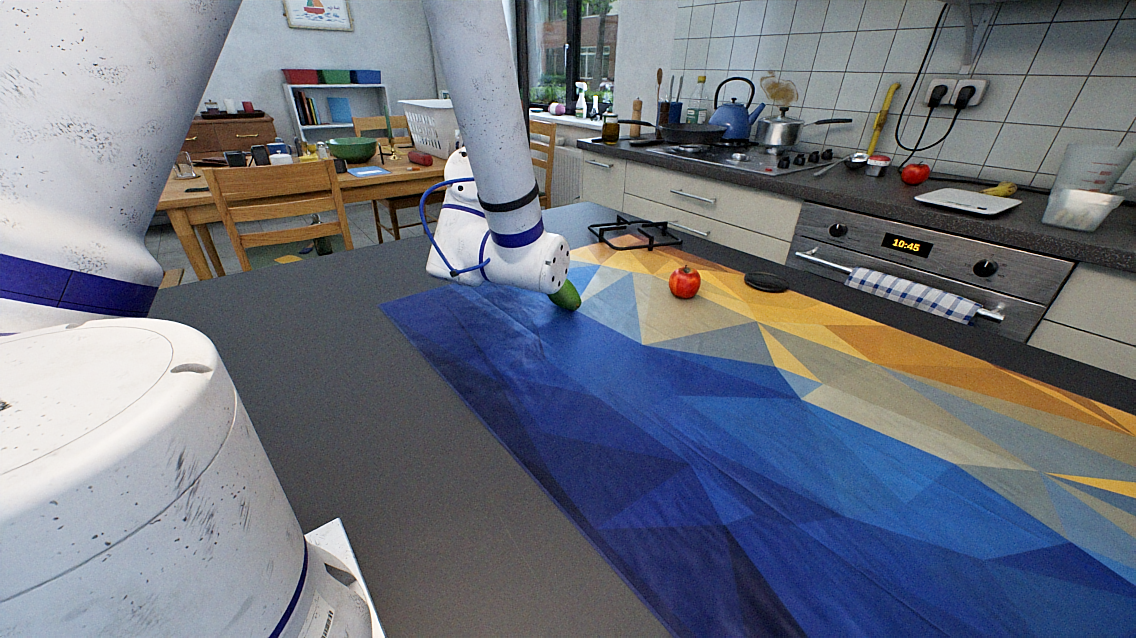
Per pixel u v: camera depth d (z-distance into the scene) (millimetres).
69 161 286
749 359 738
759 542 451
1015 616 393
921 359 747
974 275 1057
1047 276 959
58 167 283
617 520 470
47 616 166
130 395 193
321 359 718
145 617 193
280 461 533
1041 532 466
